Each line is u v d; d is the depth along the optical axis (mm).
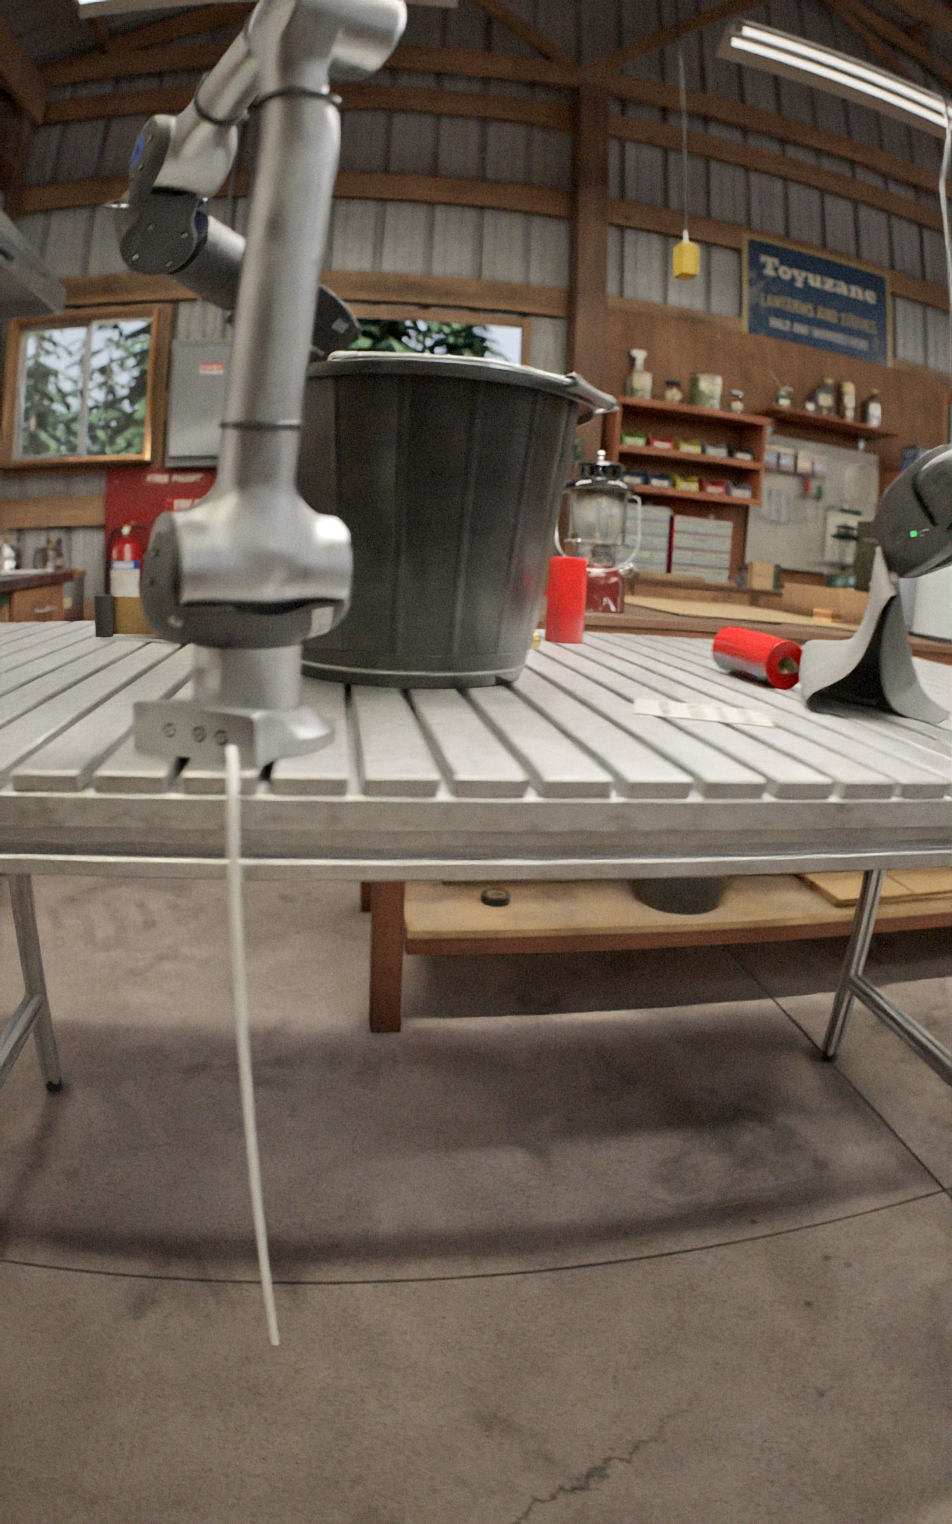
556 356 3620
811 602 2178
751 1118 1457
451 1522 676
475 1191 1269
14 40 2288
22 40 2521
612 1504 696
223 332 3422
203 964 1967
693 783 487
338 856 470
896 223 3583
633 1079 1592
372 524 662
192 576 432
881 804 490
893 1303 966
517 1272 1096
